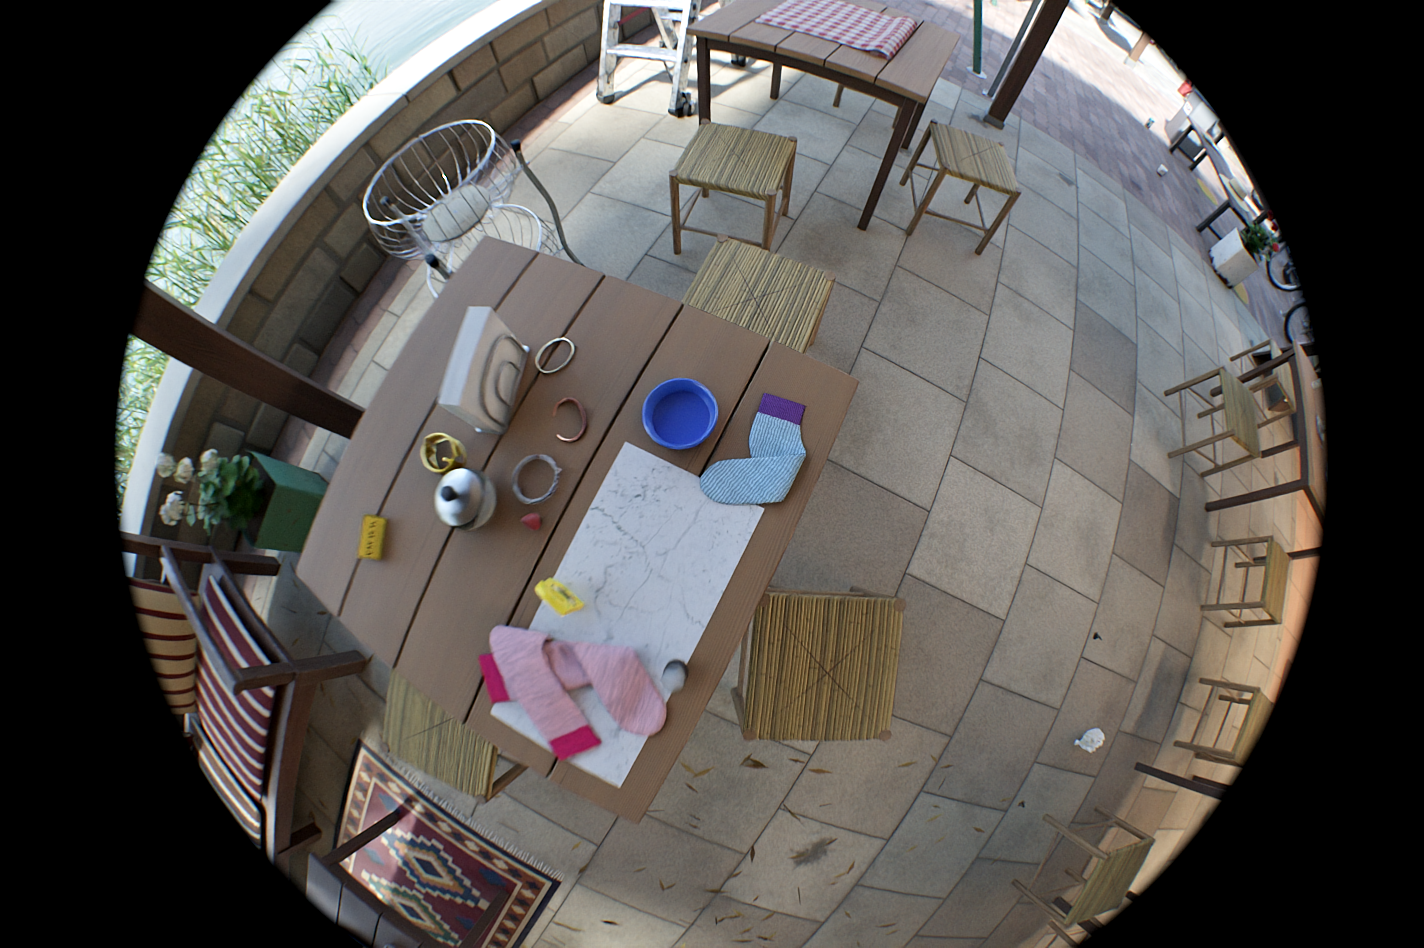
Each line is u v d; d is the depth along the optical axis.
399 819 0.966
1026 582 1.195
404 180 1.319
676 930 0.917
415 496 0.604
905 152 1.613
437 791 1.016
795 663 0.817
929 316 1.401
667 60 1.388
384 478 0.610
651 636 0.565
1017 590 1.190
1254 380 1.425
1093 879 0.620
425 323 0.675
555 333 0.666
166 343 0.399
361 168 1.100
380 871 0.887
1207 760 0.882
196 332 0.470
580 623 0.567
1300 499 1.249
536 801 1.031
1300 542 1.183
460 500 0.531
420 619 0.561
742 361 0.656
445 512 0.529
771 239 1.351
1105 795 0.984
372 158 1.120
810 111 1.667
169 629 0.577
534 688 0.524
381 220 1.333
